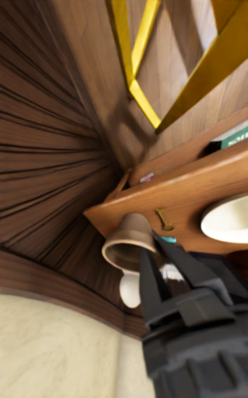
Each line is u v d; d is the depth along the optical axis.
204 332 0.065
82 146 0.433
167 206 0.192
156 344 0.075
